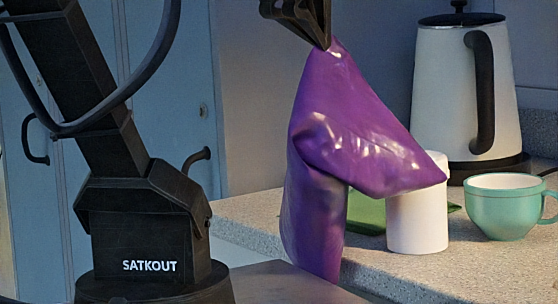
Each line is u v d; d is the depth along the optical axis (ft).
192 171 5.225
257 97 4.993
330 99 3.479
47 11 2.355
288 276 3.754
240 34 4.903
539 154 5.359
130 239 2.857
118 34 5.675
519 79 5.469
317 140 3.438
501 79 4.852
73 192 6.496
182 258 2.818
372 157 3.496
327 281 3.675
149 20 5.364
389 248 3.905
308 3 3.554
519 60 5.451
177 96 5.240
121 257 2.876
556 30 5.229
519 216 3.856
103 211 2.814
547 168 5.108
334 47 3.599
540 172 5.032
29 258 7.285
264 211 4.588
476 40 4.613
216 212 4.619
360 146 3.482
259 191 5.061
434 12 5.510
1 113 7.323
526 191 3.841
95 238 2.891
